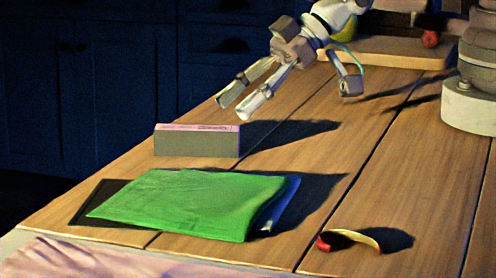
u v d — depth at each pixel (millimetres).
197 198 844
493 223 811
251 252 750
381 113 1182
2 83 3275
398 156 1005
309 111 1188
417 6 1232
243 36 2920
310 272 713
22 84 3256
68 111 3211
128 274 703
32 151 3324
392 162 984
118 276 699
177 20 2986
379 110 1197
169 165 968
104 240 770
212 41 2961
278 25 1008
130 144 3173
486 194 886
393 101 1245
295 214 834
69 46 3135
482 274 705
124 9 3033
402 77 1392
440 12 1230
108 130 3187
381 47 1523
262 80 1358
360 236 768
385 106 1218
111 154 3211
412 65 1454
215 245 764
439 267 720
